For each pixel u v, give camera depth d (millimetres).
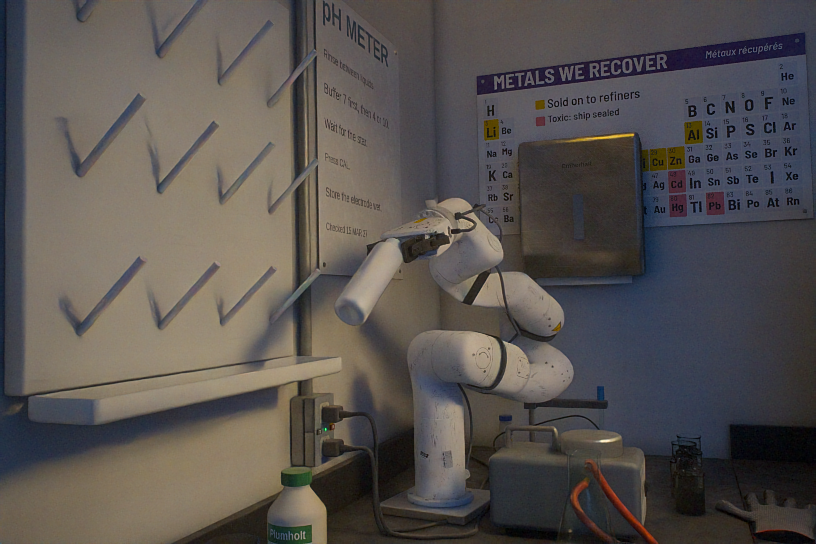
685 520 1248
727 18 1768
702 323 1763
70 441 794
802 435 1660
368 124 1573
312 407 1215
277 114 1170
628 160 1710
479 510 1303
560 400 1675
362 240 1521
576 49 1895
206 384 829
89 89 799
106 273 812
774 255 1713
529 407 1696
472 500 1344
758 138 1730
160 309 894
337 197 1419
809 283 1685
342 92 1457
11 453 725
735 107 1751
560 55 1909
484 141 1969
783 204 1706
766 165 1722
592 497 1132
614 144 1723
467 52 2000
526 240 1789
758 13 1744
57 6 762
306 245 1262
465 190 1987
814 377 1674
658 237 1806
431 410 1329
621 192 1713
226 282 1024
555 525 1151
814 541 1109
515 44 1953
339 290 1423
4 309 723
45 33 746
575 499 1090
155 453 919
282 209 1174
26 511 739
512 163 1940
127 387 831
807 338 1682
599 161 1734
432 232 1151
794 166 1701
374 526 1250
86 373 780
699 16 1791
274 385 967
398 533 1189
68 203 766
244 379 900
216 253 1004
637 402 1809
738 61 1752
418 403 1346
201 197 978
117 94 838
